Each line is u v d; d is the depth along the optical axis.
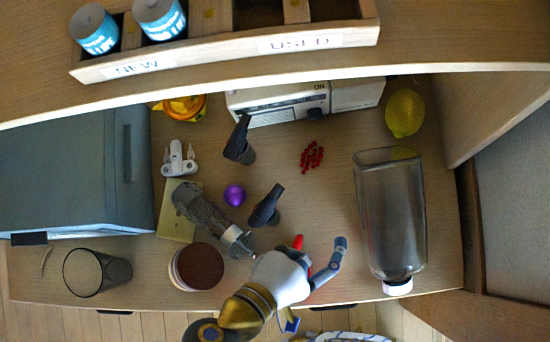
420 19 0.321
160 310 0.789
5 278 1.809
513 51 0.307
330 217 0.787
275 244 0.789
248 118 0.708
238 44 0.307
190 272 0.700
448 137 0.736
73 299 0.812
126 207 0.694
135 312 1.707
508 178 0.587
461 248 0.746
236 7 0.330
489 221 0.678
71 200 0.622
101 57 0.313
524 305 0.503
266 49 0.317
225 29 0.303
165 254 0.808
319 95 0.711
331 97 0.736
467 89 0.604
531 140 0.495
